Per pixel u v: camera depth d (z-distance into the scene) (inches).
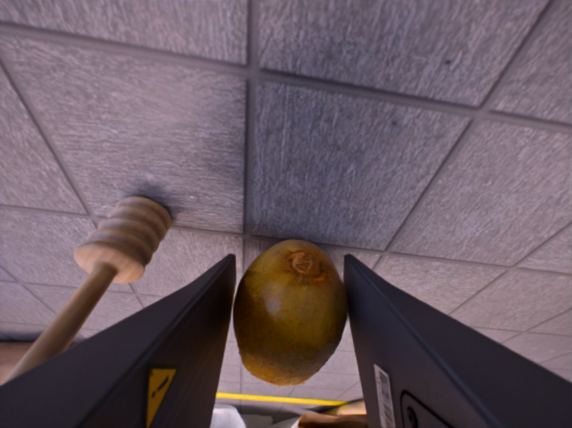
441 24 2.07
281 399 12.80
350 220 3.70
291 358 2.72
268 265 3.15
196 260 4.51
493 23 2.06
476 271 4.51
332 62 2.29
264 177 3.20
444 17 2.04
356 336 3.12
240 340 3.03
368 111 2.58
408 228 3.78
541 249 4.04
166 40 2.20
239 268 4.65
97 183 3.34
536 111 2.54
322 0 1.99
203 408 2.51
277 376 2.97
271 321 2.69
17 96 2.58
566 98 2.45
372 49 2.21
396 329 2.07
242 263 4.54
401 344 1.99
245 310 2.96
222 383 10.83
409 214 3.58
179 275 4.88
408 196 3.35
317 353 2.75
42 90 2.53
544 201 3.35
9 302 5.91
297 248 3.40
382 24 2.08
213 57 2.28
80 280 5.11
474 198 3.34
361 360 2.94
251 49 2.23
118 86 2.48
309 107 2.57
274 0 2.00
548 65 2.26
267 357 2.79
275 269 3.07
